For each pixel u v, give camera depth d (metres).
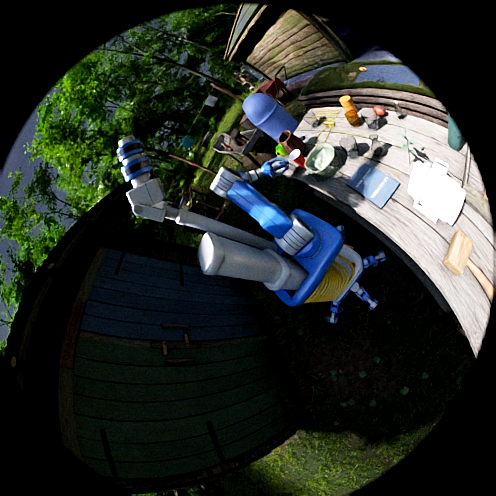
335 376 0.865
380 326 0.714
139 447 0.246
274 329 1.580
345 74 0.562
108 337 0.685
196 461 0.312
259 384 0.993
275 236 0.501
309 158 0.630
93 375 0.424
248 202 0.469
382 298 0.758
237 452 0.443
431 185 0.135
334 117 0.531
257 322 1.598
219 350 1.107
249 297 1.919
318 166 0.628
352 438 0.411
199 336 1.119
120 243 2.039
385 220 0.366
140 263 1.322
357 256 0.785
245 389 0.910
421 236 0.241
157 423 0.439
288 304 0.612
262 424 0.686
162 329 0.985
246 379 0.990
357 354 0.793
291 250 0.500
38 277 0.349
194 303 1.360
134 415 0.404
